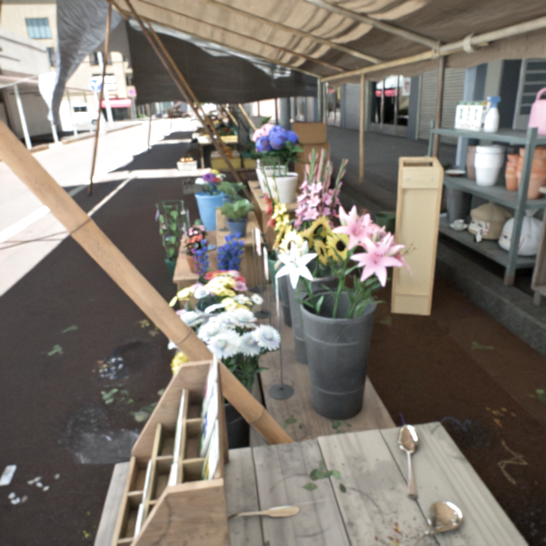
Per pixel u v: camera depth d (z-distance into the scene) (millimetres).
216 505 602
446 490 876
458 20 2893
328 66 6159
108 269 883
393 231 3768
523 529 1357
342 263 1217
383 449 986
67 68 4913
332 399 1316
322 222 1567
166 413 899
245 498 877
